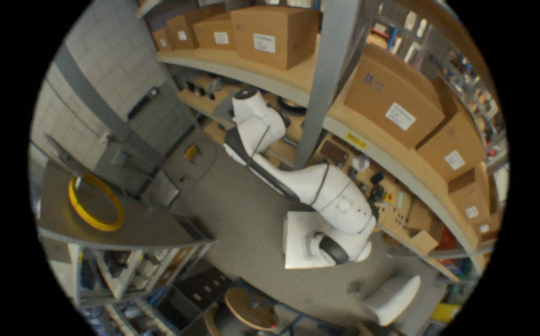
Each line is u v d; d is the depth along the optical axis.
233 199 1.778
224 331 0.694
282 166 1.921
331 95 0.453
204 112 1.409
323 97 0.483
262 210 1.713
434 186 0.373
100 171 1.014
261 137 0.378
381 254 1.355
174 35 0.689
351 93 0.474
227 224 1.657
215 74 1.501
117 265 0.393
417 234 0.700
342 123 0.525
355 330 0.886
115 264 0.388
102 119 0.832
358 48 0.673
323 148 1.183
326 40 0.297
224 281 1.248
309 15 0.381
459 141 0.220
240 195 1.795
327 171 0.311
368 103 0.454
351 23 0.211
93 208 0.345
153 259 0.773
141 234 0.592
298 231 0.969
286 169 1.902
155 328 0.464
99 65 0.495
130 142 1.316
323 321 1.038
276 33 0.405
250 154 0.359
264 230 1.618
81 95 0.461
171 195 1.736
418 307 0.707
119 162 1.200
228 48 0.665
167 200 1.708
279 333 1.021
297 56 0.533
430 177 0.392
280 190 0.333
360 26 0.526
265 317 0.871
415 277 0.791
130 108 1.116
